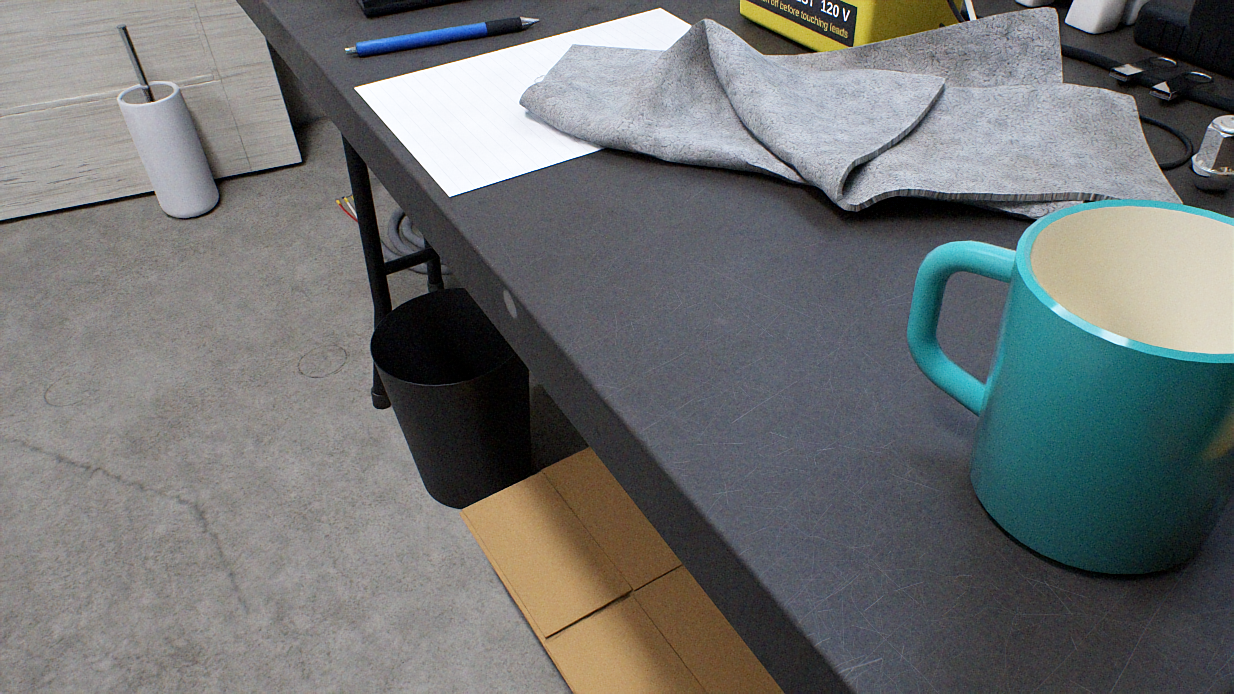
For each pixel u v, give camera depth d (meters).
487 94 0.625
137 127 1.830
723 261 0.468
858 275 0.454
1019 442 0.307
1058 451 0.295
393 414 1.490
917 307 0.345
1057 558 0.319
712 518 0.345
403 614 1.206
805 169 0.498
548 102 0.574
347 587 1.242
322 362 1.596
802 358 0.409
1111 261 0.327
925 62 0.587
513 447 1.290
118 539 1.324
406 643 1.173
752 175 0.530
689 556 0.372
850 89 0.561
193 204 1.942
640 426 0.382
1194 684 0.288
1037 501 0.311
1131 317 0.338
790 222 0.492
